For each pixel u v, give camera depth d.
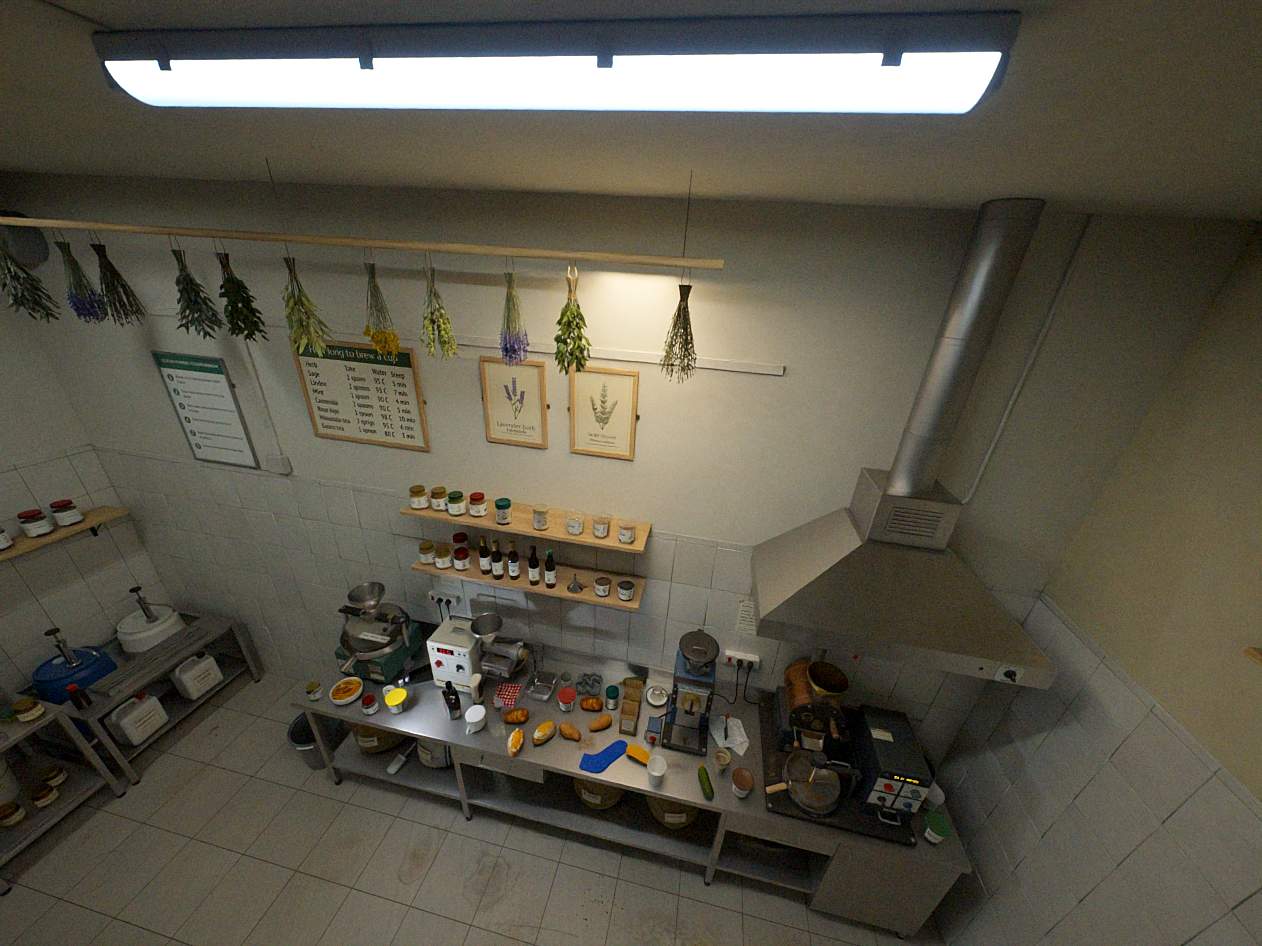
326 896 2.170
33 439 2.404
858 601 1.572
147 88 0.644
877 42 0.467
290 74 0.592
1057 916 1.595
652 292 1.670
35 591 2.490
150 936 2.006
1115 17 0.442
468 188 1.616
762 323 1.641
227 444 2.409
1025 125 0.719
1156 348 1.443
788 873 2.195
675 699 2.057
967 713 2.211
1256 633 1.153
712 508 2.005
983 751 2.079
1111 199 1.147
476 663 2.306
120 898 2.116
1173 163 0.848
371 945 2.024
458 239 1.726
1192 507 1.343
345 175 1.530
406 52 0.552
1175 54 0.497
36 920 2.030
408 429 2.136
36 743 2.577
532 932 2.098
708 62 0.502
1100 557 1.622
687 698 1.998
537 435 2.013
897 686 2.224
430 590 2.593
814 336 1.625
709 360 1.721
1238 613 1.196
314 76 0.588
